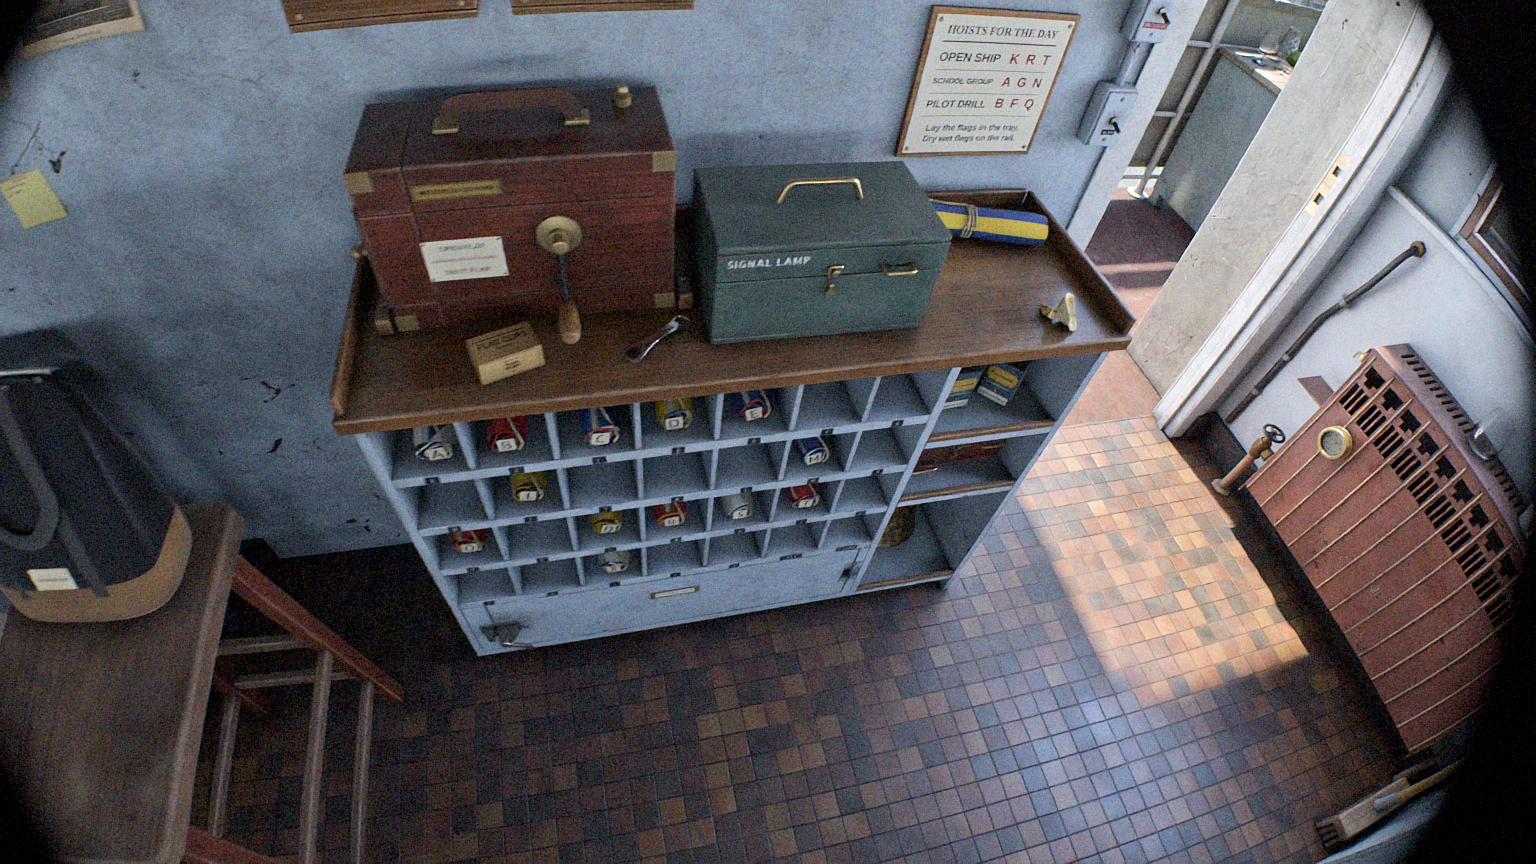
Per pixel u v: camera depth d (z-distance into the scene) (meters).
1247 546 2.011
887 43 1.057
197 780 1.411
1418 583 1.451
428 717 1.560
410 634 1.681
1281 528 1.855
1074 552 1.964
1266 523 2.034
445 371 0.972
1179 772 1.579
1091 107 1.201
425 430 1.042
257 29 0.846
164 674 0.794
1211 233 2.080
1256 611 1.871
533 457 1.091
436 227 0.897
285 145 0.978
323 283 1.177
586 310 1.059
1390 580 1.531
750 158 1.170
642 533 1.319
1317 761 1.595
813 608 1.804
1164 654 1.776
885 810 1.505
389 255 0.913
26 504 0.708
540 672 1.650
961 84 1.124
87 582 0.775
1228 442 2.155
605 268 1.006
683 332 1.055
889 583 1.753
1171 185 3.076
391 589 1.751
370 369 0.965
